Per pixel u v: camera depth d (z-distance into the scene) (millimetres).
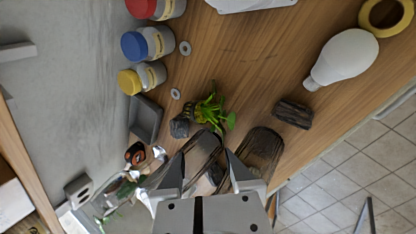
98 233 1741
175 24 397
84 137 508
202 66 406
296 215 1567
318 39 280
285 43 305
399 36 233
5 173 235
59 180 529
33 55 275
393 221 1167
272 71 335
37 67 307
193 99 459
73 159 525
